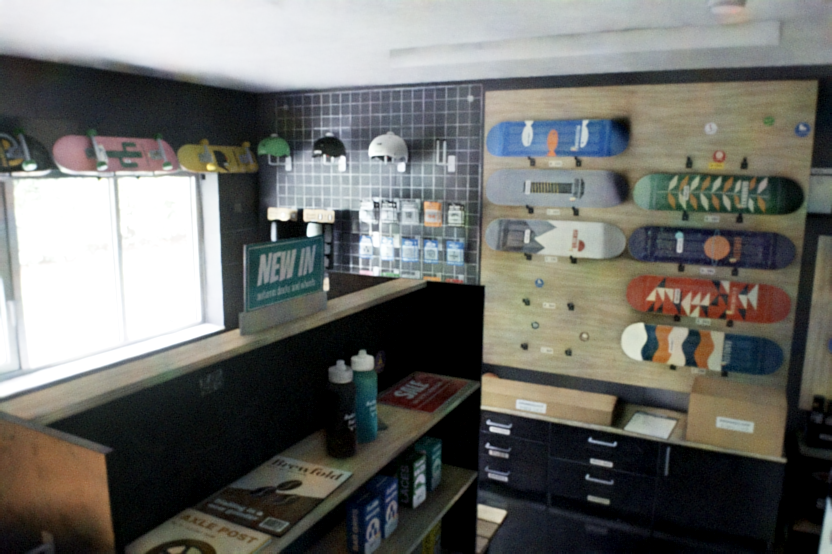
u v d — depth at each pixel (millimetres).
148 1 1973
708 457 2984
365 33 2464
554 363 3663
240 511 1246
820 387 3048
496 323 3793
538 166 3538
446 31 2415
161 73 3485
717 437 2943
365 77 3648
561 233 3484
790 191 2962
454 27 2345
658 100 3202
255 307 1406
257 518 1221
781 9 1958
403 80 3759
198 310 4298
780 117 2962
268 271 1431
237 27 2357
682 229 3212
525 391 3459
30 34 2422
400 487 1883
